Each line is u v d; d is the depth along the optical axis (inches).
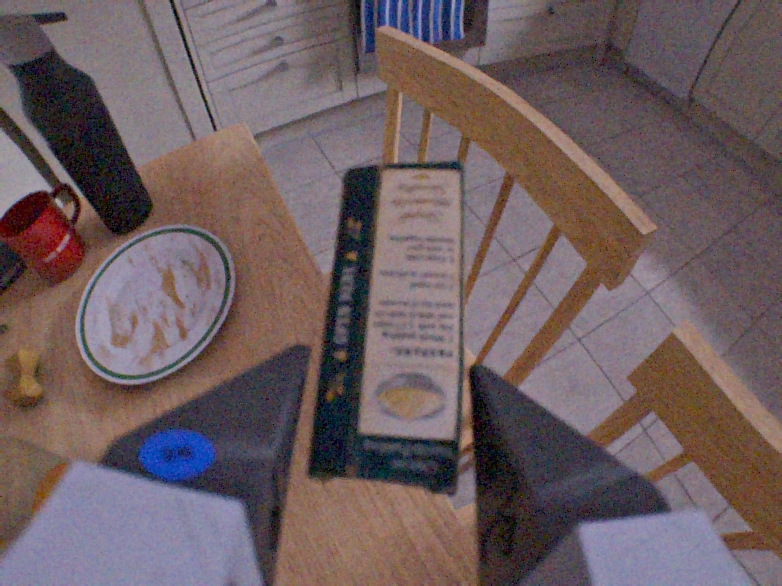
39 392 14.04
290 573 11.35
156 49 43.61
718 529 33.88
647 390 11.69
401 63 19.92
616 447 40.19
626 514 2.24
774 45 52.28
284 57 54.31
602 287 51.35
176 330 16.10
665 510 2.26
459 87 17.64
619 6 72.41
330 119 69.39
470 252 55.08
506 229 57.05
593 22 73.24
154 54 43.96
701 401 9.65
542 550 2.08
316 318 16.44
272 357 3.83
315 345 15.81
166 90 48.59
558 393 44.14
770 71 53.86
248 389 3.20
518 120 15.46
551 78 79.96
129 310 16.71
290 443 3.44
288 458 3.31
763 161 61.95
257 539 2.03
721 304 48.91
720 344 45.66
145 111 49.09
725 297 49.48
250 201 20.16
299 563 11.54
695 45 61.76
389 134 24.05
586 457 2.84
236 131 23.60
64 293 17.64
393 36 19.14
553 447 2.96
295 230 18.97
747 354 44.50
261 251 18.39
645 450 39.60
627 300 50.11
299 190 62.76
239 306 16.86
